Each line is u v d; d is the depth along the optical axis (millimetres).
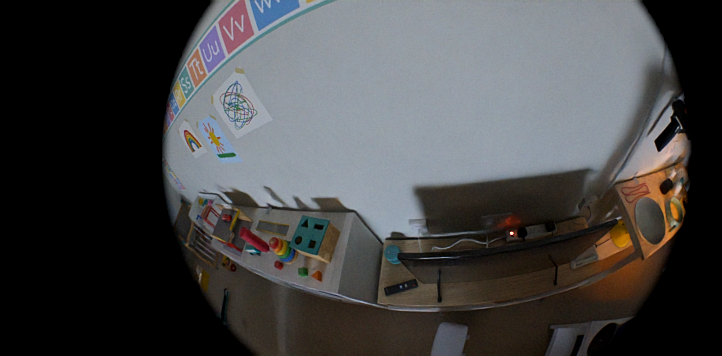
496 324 946
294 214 880
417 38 378
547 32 342
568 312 852
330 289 602
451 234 1034
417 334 974
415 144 588
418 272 634
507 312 990
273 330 901
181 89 353
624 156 602
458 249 973
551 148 586
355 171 680
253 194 861
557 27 329
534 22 332
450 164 645
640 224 520
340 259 694
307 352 817
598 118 488
